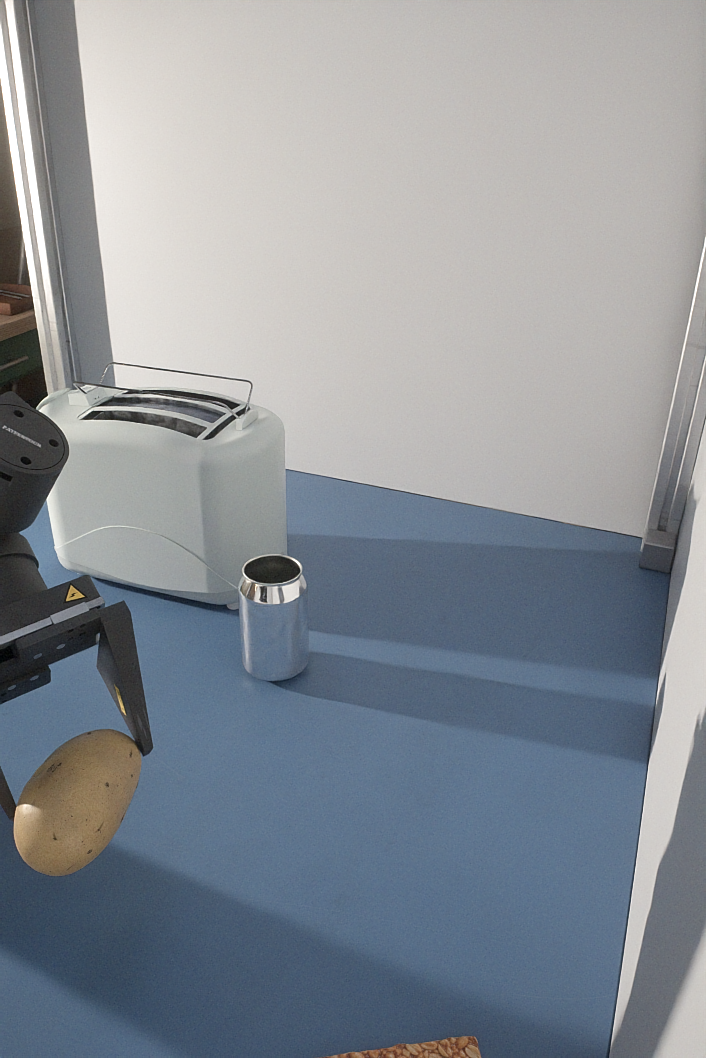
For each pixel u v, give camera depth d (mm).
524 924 575
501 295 995
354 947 557
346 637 868
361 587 952
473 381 1058
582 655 849
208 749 720
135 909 578
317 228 1043
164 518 855
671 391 971
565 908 586
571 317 976
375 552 1022
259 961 546
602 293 951
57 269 1201
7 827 638
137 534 876
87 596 518
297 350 1132
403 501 1145
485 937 565
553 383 1021
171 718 753
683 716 525
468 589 953
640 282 929
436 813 663
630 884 605
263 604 749
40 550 1009
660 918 417
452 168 949
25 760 702
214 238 1102
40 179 1123
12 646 502
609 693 796
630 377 982
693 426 941
